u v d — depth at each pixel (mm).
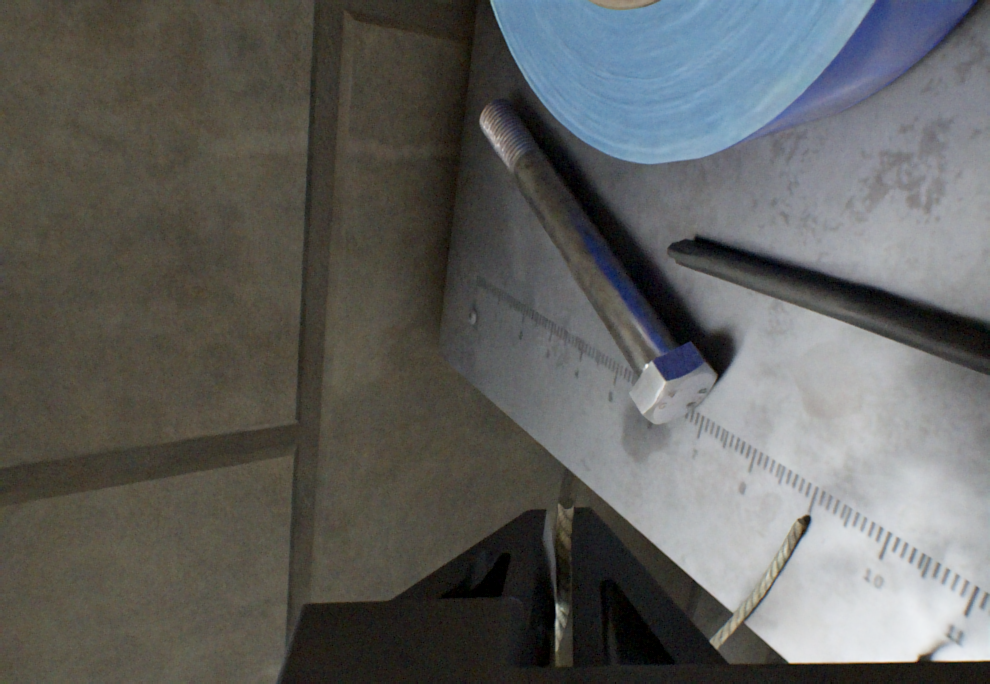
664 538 227
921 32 133
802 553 184
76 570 307
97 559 311
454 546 441
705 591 662
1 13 229
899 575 163
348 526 386
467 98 315
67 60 244
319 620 89
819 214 174
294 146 299
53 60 241
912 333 150
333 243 327
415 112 325
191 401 311
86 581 311
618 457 244
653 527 231
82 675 325
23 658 306
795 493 185
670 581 618
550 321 272
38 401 275
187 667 357
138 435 302
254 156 291
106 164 261
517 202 286
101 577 314
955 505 152
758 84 135
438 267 362
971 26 144
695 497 215
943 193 150
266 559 363
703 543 213
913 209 155
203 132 276
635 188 228
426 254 355
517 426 437
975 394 147
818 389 178
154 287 286
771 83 132
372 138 318
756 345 193
